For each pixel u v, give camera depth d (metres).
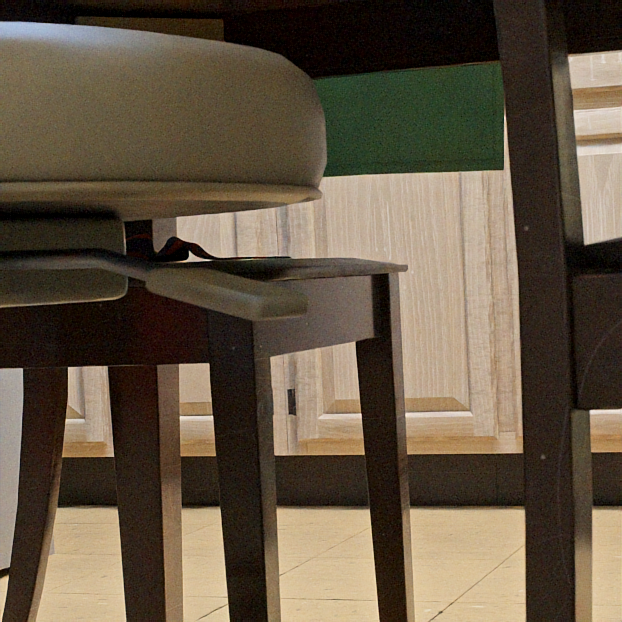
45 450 1.809
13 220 0.881
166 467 1.870
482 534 2.677
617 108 2.787
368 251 2.946
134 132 0.764
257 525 1.311
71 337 1.370
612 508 2.882
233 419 1.314
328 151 1.854
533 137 0.784
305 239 2.984
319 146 0.903
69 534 2.895
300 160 0.877
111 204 0.830
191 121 0.793
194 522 2.965
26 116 0.730
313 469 3.098
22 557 1.826
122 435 1.867
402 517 1.684
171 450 1.883
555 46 0.789
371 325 1.640
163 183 0.783
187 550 2.665
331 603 2.185
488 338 2.878
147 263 0.805
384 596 1.693
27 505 1.820
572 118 0.815
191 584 2.368
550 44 0.780
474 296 2.883
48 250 0.844
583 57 2.801
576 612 0.783
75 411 3.167
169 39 0.804
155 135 0.774
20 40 0.736
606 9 1.694
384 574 1.692
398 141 1.822
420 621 2.046
